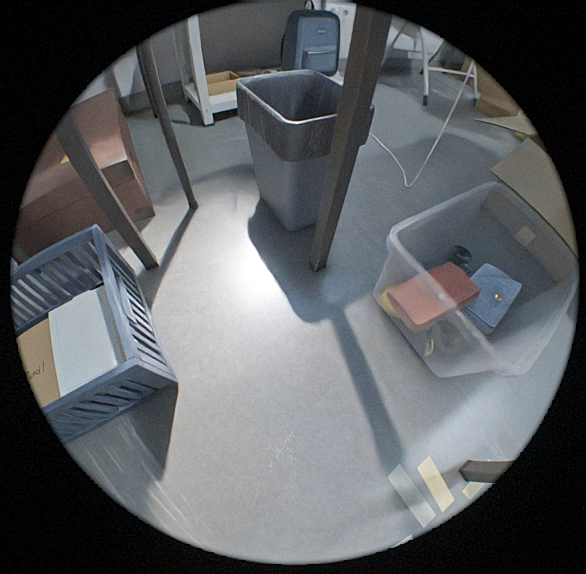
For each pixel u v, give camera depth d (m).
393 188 0.784
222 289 0.560
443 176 0.846
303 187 0.527
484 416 0.443
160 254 0.601
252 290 0.563
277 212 0.650
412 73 1.498
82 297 0.454
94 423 0.372
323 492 0.374
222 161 0.808
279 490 0.373
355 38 0.226
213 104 0.872
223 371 0.469
